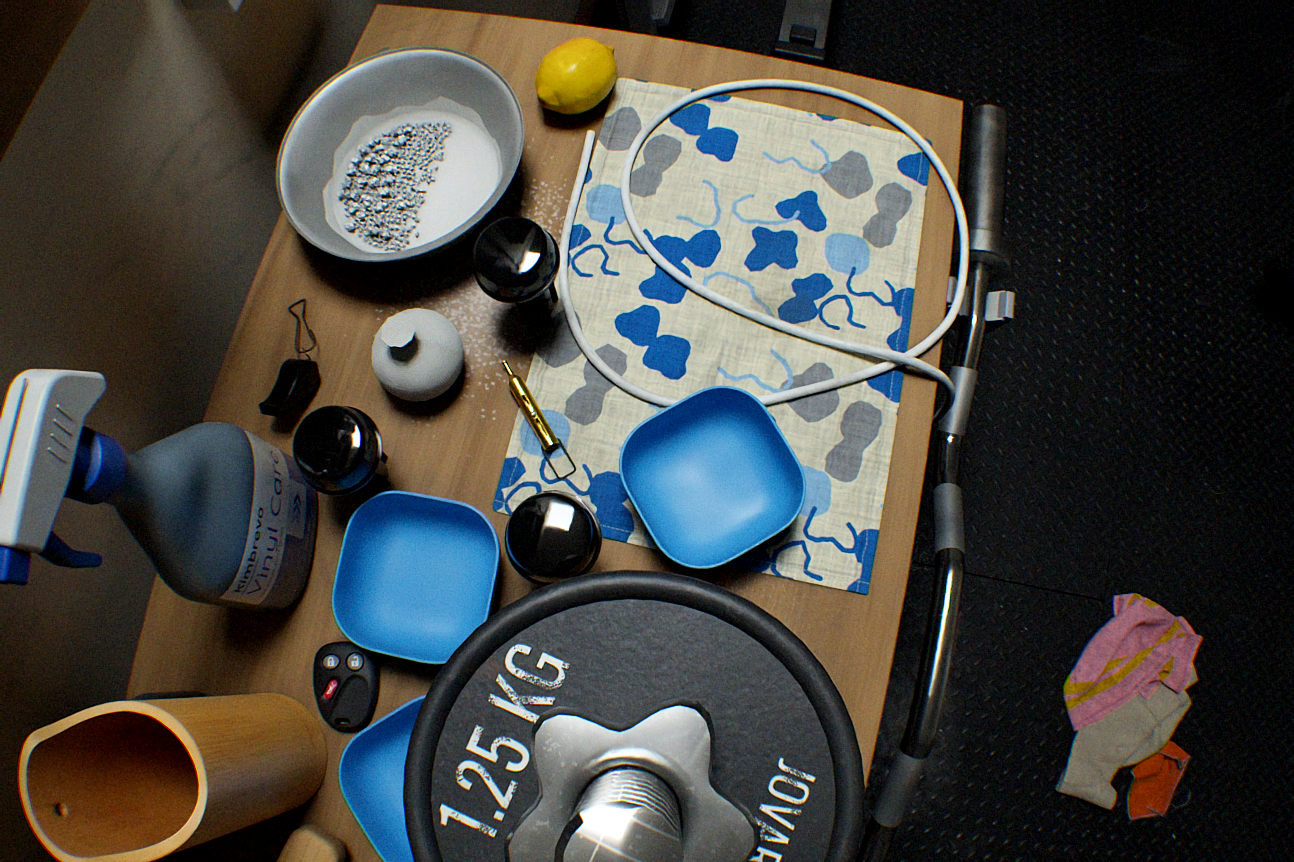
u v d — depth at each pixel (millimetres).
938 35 1661
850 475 542
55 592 483
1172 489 1393
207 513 409
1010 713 1303
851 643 516
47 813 313
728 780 219
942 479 793
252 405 566
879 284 577
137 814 376
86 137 429
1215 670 1303
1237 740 1266
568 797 196
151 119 484
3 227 382
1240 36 1677
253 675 517
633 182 602
